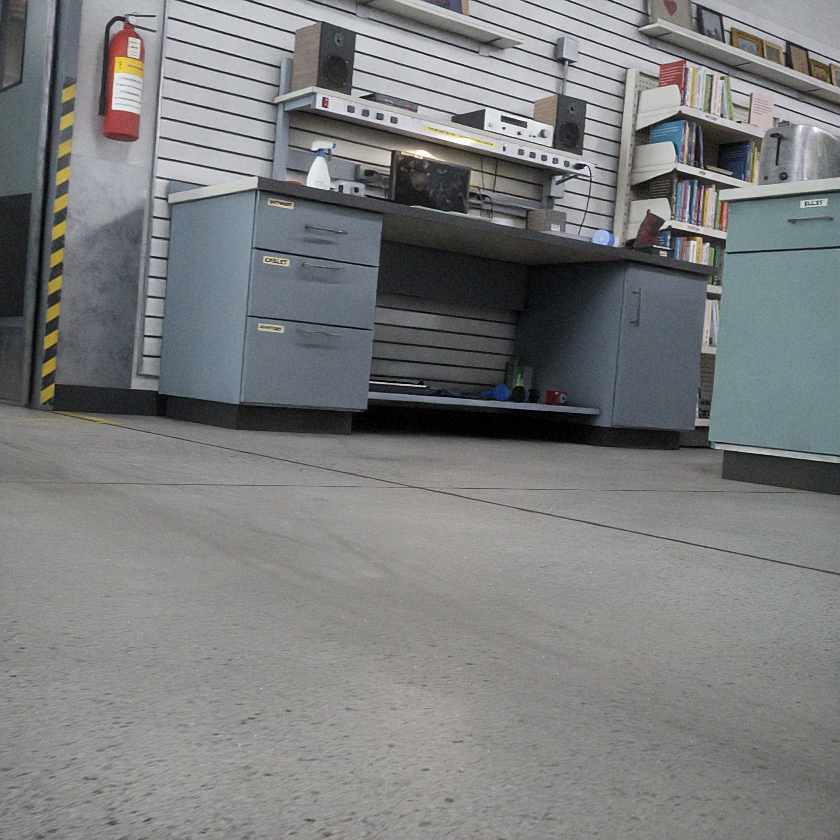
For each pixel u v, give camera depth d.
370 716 0.716
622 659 0.930
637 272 4.973
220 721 0.681
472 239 4.688
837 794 0.640
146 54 4.321
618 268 4.981
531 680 0.838
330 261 4.034
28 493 1.697
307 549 1.377
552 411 5.270
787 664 0.962
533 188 5.507
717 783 0.642
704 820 0.583
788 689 0.875
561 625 1.048
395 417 5.135
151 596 1.026
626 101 5.803
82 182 4.207
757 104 6.090
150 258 4.369
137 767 0.592
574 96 5.624
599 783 0.626
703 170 5.673
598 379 5.045
